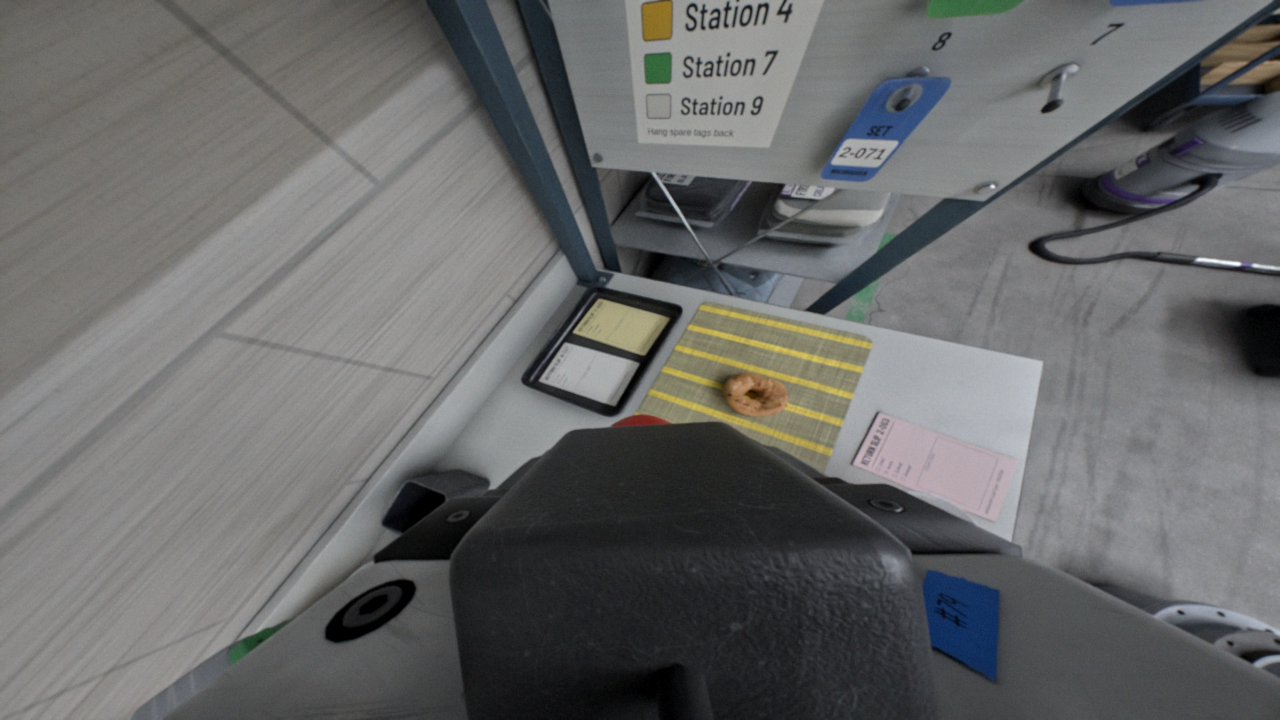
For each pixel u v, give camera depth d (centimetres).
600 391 44.8
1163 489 90.8
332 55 18.1
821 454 36.5
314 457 29.7
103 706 24.5
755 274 72.6
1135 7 15.0
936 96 19.4
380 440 35.9
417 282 30.1
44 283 14.0
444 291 33.4
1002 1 15.2
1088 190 128.9
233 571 28.3
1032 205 137.8
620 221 57.5
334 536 34.6
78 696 22.8
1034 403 34.9
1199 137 102.5
